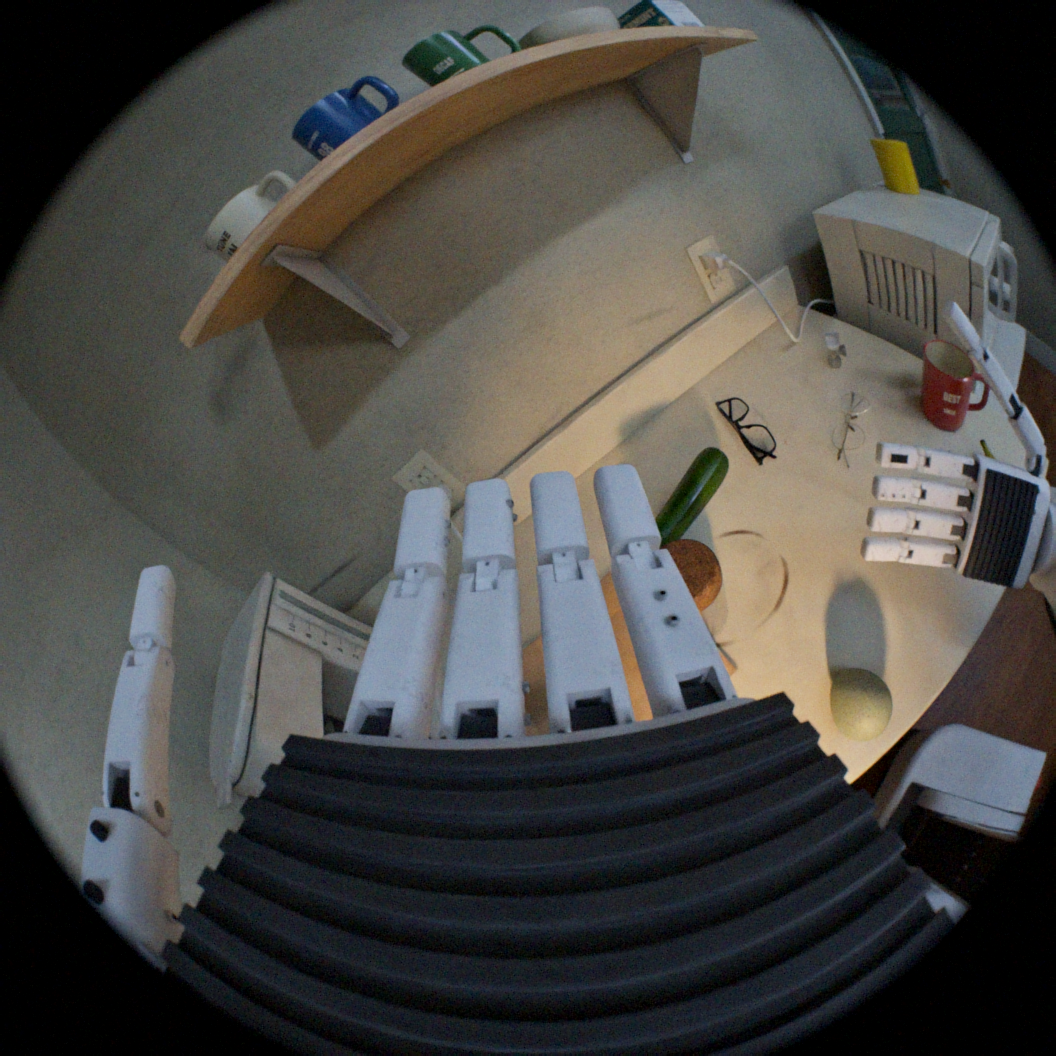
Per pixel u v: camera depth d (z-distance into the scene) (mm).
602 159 324
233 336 333
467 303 429
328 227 255
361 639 433
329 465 506
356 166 164
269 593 358
